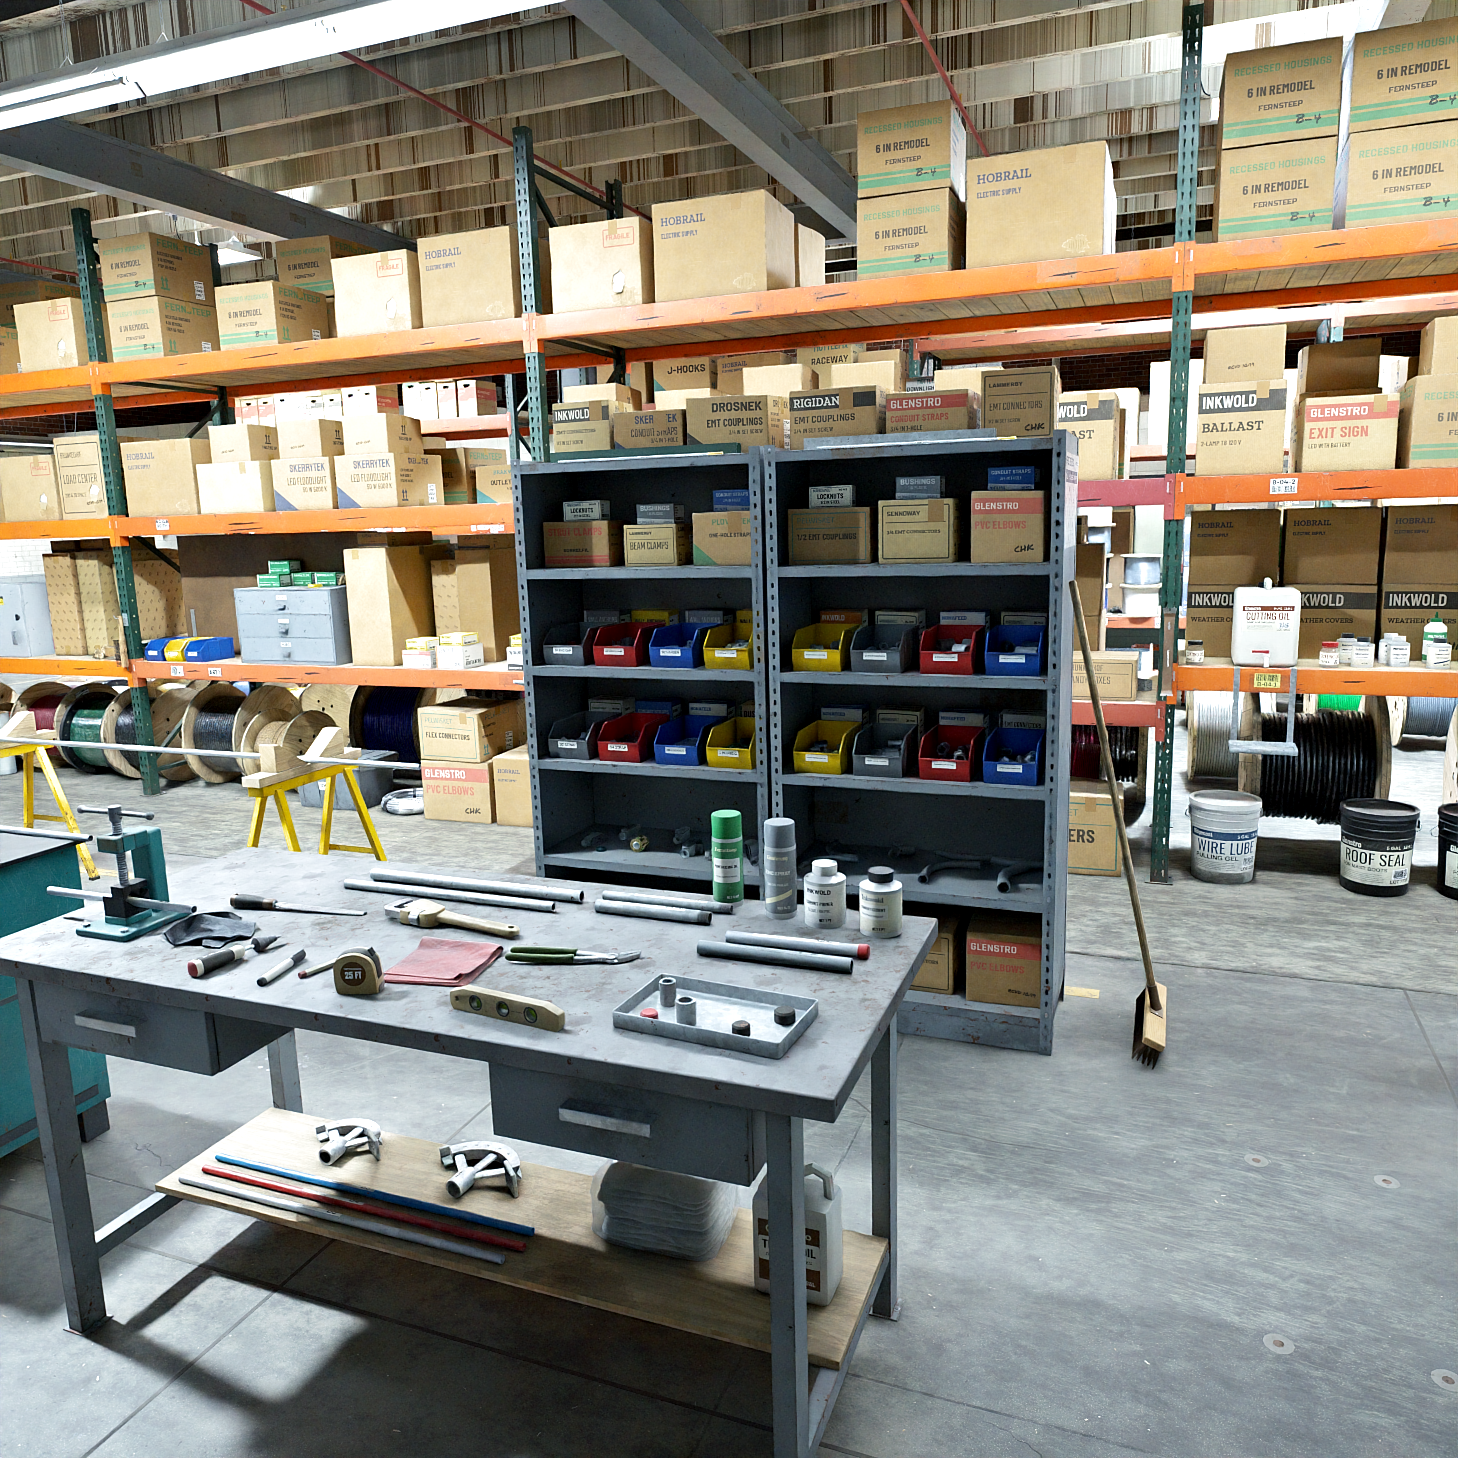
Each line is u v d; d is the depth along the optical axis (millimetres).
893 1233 2374
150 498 6961
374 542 6516
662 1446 2070
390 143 8747
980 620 3677
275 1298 2501
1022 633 3602
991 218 4869
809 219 10180
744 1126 1682
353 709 7460
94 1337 2393
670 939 2206
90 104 5409
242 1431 2132
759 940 2144
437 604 6754
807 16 6331
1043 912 3435
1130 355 16276
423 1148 2728
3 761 8135
